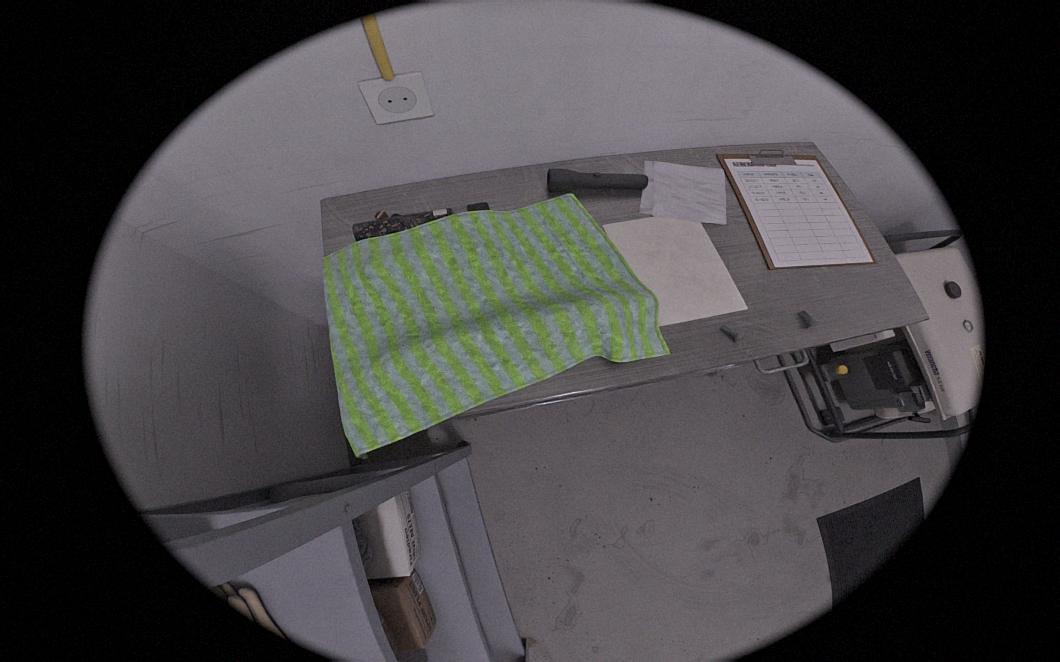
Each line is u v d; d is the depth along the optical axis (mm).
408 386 535
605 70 491
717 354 573
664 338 580
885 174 904
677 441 1346
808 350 1317
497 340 521
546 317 513
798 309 598
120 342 518
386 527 669
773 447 1340
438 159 625
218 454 678
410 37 383
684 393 1400
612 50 454
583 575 1204
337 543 370
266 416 870
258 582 353
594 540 1241
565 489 1293
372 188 663
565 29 409
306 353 1155
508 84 492
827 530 1240
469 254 571
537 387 554
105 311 492
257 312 949
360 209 647
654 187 663
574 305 521
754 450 1337
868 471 1309
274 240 751
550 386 555
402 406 537
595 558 1222
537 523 1257
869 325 592
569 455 1328
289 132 490
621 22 404
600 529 1252
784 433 1356
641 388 1404
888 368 1038
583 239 627
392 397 534
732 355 573
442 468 864
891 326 592
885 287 615
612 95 544
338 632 339
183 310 687
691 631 1137
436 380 540
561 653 1115
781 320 592
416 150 592
